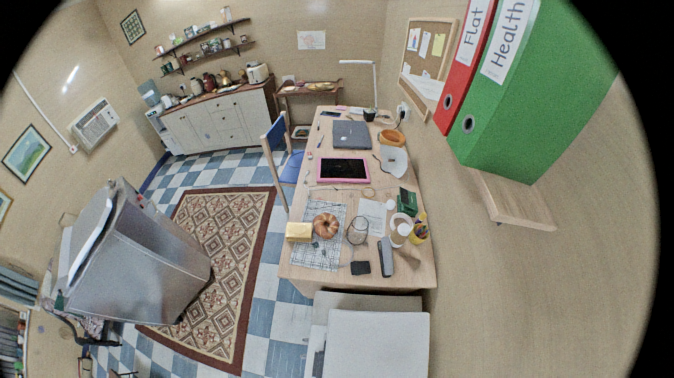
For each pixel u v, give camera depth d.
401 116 0.888
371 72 1.472
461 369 0.336
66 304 0.321
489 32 0.072
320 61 1.437
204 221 1.694
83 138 0.853
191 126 1.818
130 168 1.763
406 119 0.890
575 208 0.104
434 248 0.646
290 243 0.685
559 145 0.098
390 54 1.015
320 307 0.687
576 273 0.097
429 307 0.617
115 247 0.544
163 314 0.997
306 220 0.725
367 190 0.785
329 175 0.819
